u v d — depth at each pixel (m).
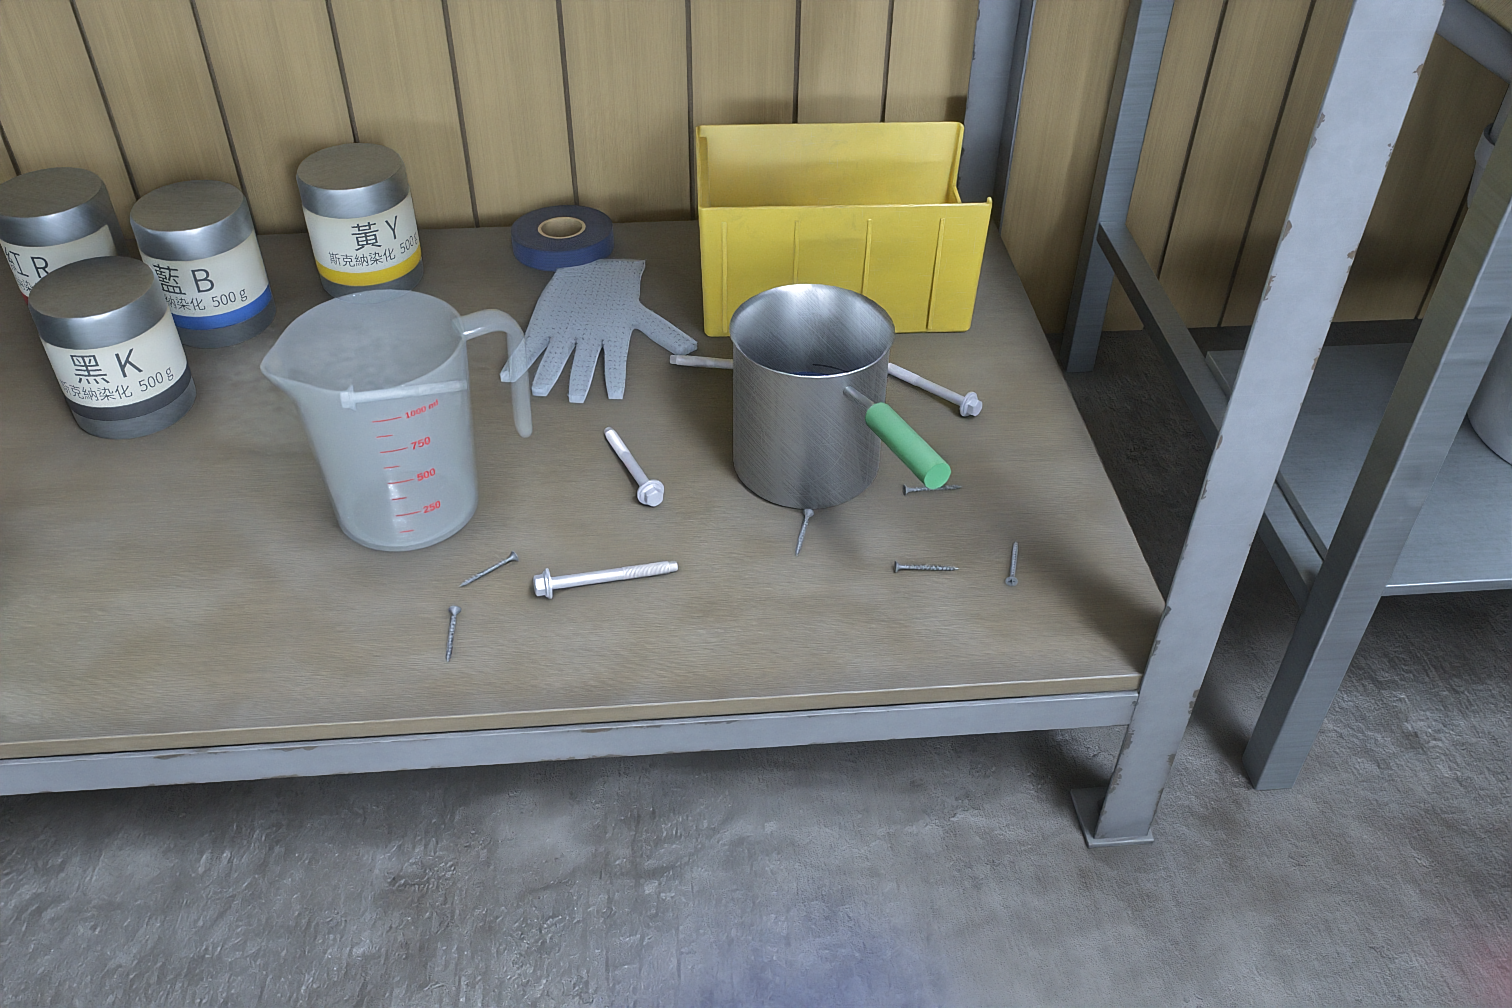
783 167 1.166
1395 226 1.392
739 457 0.954
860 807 0.969
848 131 1.148
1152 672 0.825
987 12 1.155
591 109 1.227
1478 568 0.895
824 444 0.906
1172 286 1.417
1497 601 1.138
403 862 0.929
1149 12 1.135
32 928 0.887
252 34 1.154
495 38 1.175
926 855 0.938
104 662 0.830
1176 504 1.230
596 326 1.110
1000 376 1.075
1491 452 0.991
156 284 0.967
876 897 0.912
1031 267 1.385
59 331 0.933
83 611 0.863
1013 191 1.324
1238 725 1.031
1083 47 1.230
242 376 1.062
